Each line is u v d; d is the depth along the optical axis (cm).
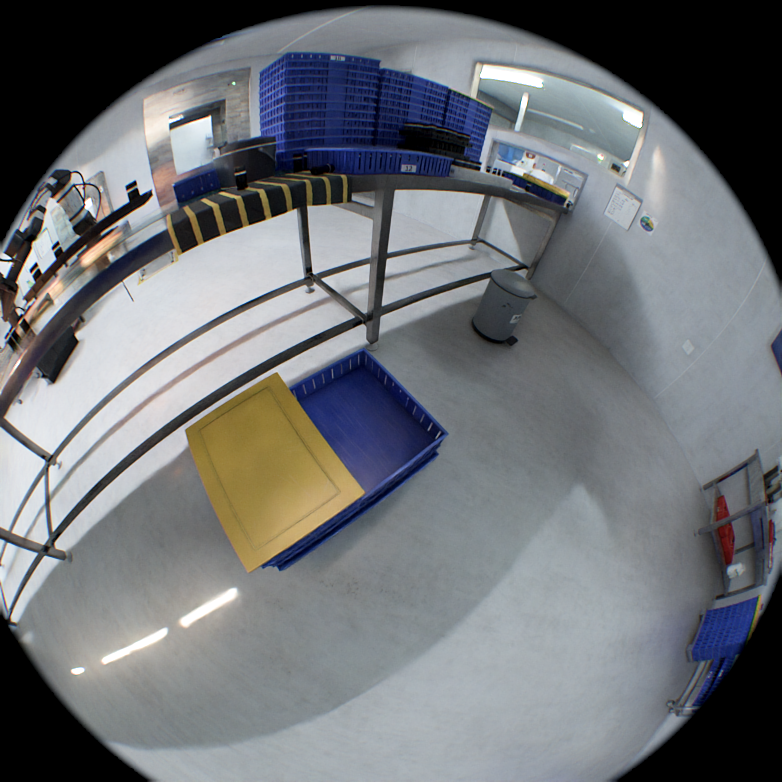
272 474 53.4
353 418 80.0
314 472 54.6
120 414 94.3
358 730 47.1
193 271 161.1
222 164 36.4
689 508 93.8
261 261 164.5
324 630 67.3
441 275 166.8
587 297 149.5
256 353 117.8
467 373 122.1
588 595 73.9
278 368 114.2
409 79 34.3
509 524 89.2
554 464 102.8
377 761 37.9
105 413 93.1
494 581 78.6
